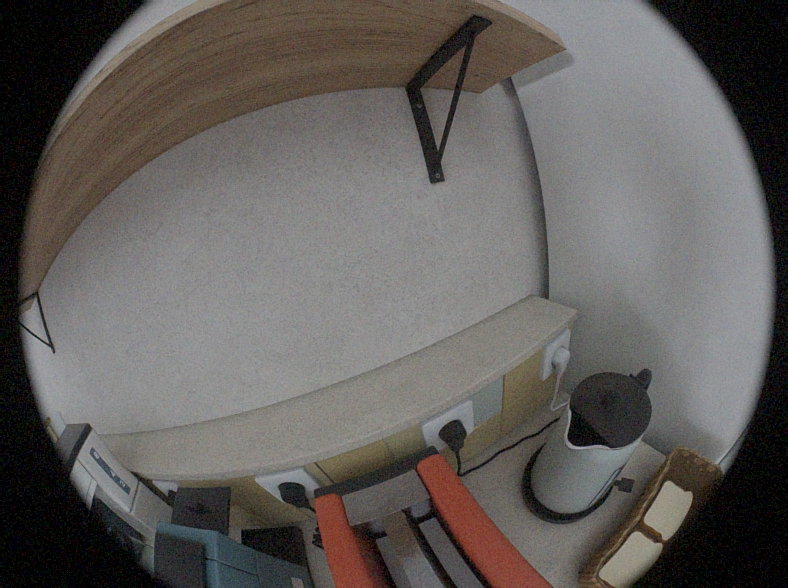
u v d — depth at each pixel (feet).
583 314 1.206
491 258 1.350
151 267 0.699
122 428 0.625
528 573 0.198
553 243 1.304
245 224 0.858
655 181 0.525
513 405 1.178
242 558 0.285
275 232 0.916
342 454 0.826
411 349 1.288
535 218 1.429
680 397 0.479
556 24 0.462
